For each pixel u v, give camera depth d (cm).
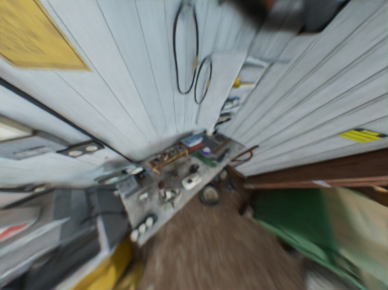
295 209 75.0
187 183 55.5
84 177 59.3
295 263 94.4
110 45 26.9
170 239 100.0
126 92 38.2
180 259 90.2
